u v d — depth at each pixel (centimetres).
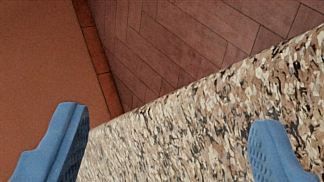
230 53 149.1
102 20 223.3
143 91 213.0
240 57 145.6
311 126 26.8
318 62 24.7
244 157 33.7
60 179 10.7
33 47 212.7
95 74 232.7
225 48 150.4
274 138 13.1
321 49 24.2
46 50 216.7
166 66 186.9
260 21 132.3
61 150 11.5
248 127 32.0
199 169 40.1
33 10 213.3
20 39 209.0
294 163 12.0
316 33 24.7
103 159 61.5
